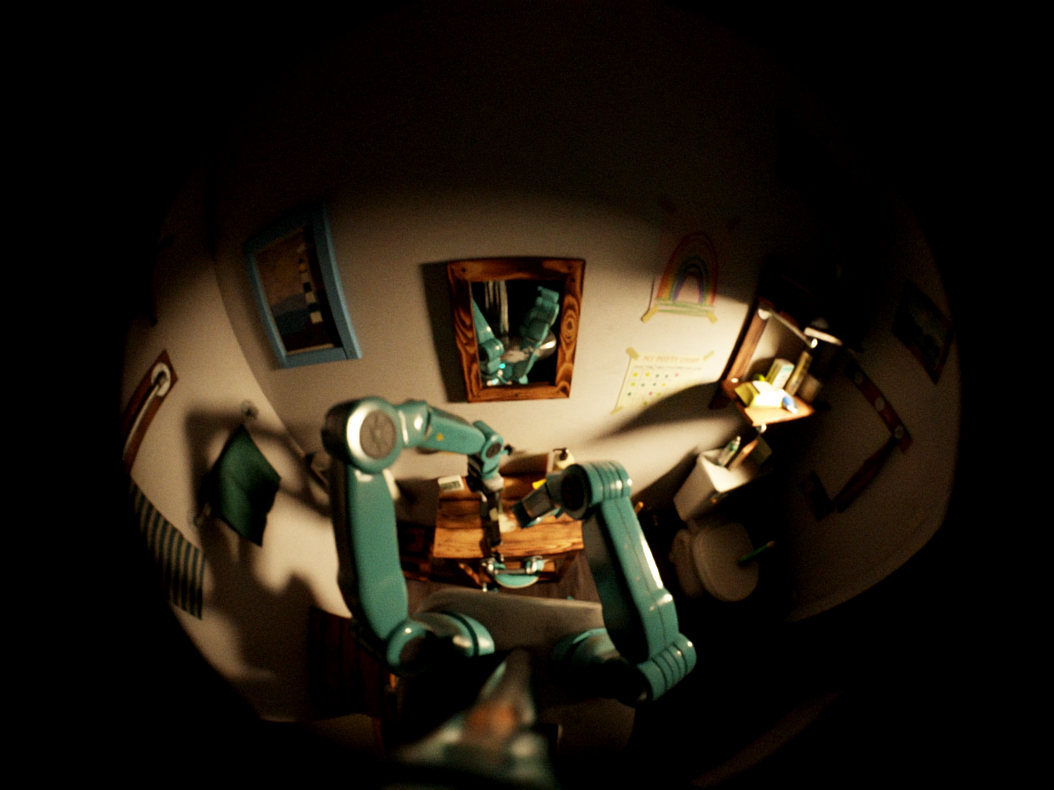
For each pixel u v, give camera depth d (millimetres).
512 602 445
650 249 481
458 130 282
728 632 887
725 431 991
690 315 598
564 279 502
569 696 278
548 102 258
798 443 1058
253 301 378
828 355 750
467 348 584
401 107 214
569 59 176
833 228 344
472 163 336
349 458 236
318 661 371
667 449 1004
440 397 695
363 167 285
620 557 301
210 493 246
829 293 441
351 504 232
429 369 631
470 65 172
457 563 814
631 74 194
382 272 449
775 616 803
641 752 356
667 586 1208
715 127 255
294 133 144
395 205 362
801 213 354
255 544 368
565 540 784
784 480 1145
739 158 298
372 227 379
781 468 1184
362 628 217
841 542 584
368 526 244
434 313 535
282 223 281
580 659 292
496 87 223
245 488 392
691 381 758
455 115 257
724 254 480
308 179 251
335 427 241
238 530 314
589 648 306
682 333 636
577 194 398
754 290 547
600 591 309
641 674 190
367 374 611
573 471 387
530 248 468
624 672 209
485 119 274
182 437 189
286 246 327
